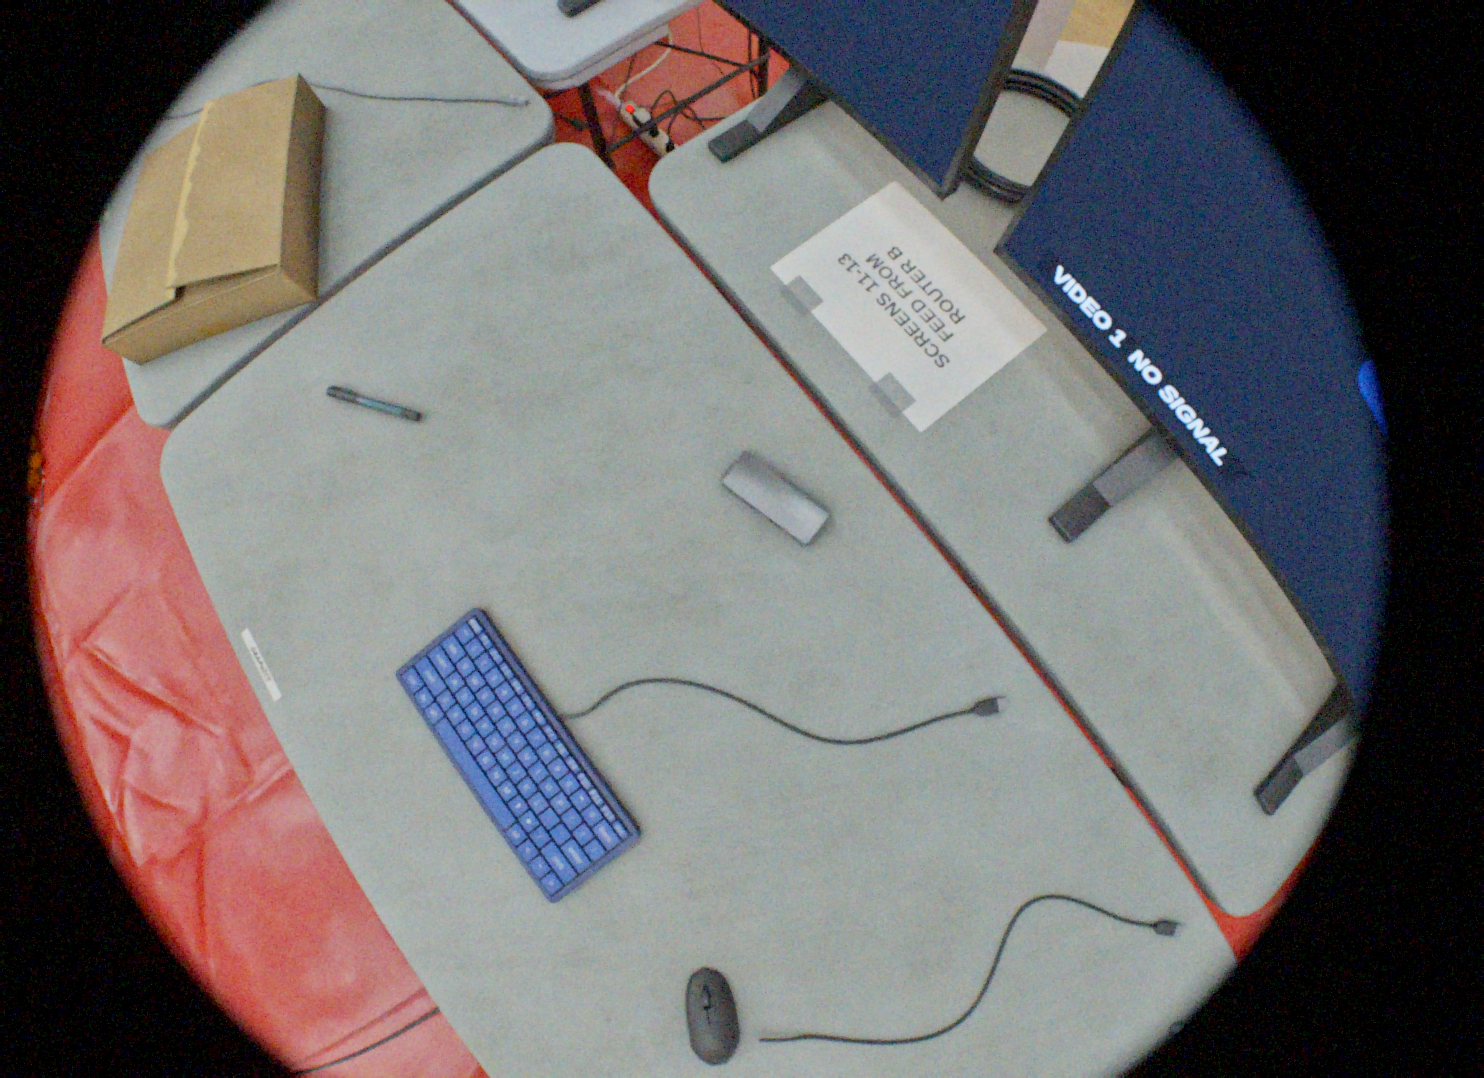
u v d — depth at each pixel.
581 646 0.659
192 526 0.717
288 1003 1.258
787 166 0.762
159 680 1.437
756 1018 0.574
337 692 0.665
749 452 0.673
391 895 0.618
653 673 0.649
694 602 0.661
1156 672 0.616
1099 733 0.612
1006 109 0.764
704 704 0.640
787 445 0.689
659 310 0.731
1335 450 0.398
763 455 0.689
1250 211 0.355
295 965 1.278
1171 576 0.634
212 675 1.430
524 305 0.744
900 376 0.696
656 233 0.753
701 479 0.687
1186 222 0.409
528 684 0.641
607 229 0.759
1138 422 0.670
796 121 0.776
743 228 0.747
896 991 0.571
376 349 0.747
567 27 0.838
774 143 0.770
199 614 1.464
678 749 0.632
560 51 0.828
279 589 0.693
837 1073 0.557
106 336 0.698
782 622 0.651
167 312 0.700
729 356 0.714
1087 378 0.684
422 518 0.699
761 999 0.578
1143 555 0.641
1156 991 0.547
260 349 0.774
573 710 0.647
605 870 0.613
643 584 0.668
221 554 0.707
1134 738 0.604
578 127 1.666
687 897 0.603
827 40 0.605
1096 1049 0.539
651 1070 0.569
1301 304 0.360
